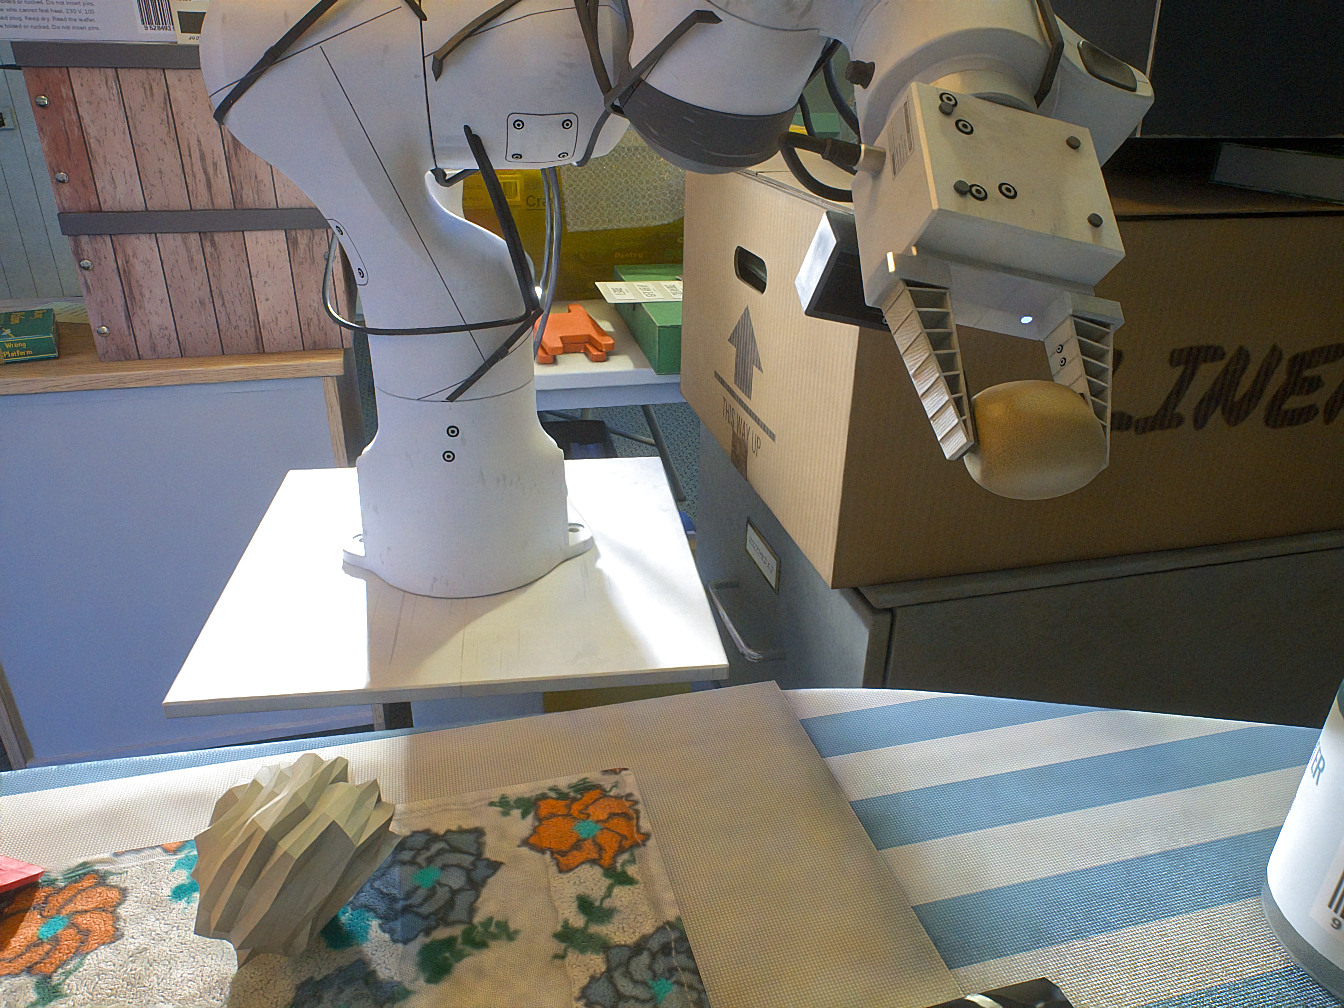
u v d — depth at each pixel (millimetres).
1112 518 752
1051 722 363
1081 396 361
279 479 1342
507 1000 249
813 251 493
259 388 1279
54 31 1206
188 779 324
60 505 1279
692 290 1016
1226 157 772
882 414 657
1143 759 345
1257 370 723
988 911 282
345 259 1381
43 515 1279
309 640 611
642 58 493
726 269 891
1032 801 324
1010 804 323
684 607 656
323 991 250
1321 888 255
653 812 314
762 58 461
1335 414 763
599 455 1855
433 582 658
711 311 951
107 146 1157
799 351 732
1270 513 792
